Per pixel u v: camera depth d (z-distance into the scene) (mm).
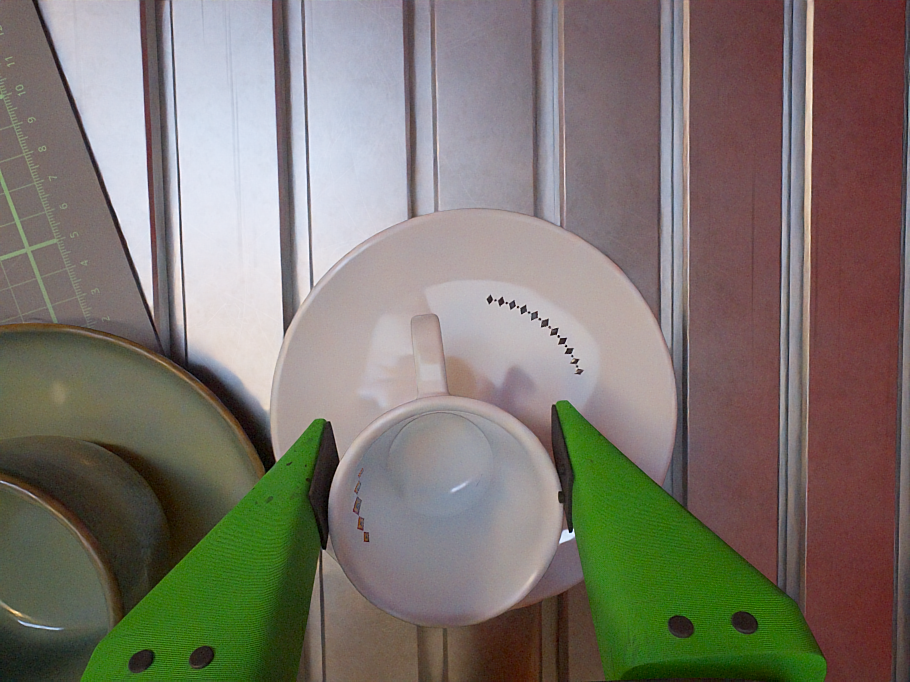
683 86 247
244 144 240
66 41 235
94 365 229
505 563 194
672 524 149
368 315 236
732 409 254
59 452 204
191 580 147
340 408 238
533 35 243
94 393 234
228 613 138
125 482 213
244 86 239
